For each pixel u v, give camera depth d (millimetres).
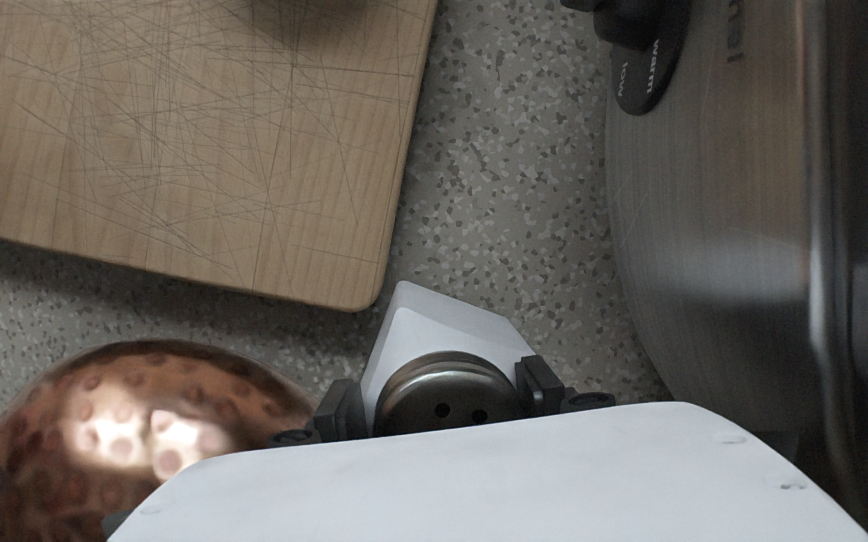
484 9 241
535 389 156
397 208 248
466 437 106
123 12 215
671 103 164
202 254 228
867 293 94
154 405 184
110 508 164
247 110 223
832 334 106
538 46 244
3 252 240
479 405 160
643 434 93
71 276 244
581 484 75
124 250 226
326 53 222
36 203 222
